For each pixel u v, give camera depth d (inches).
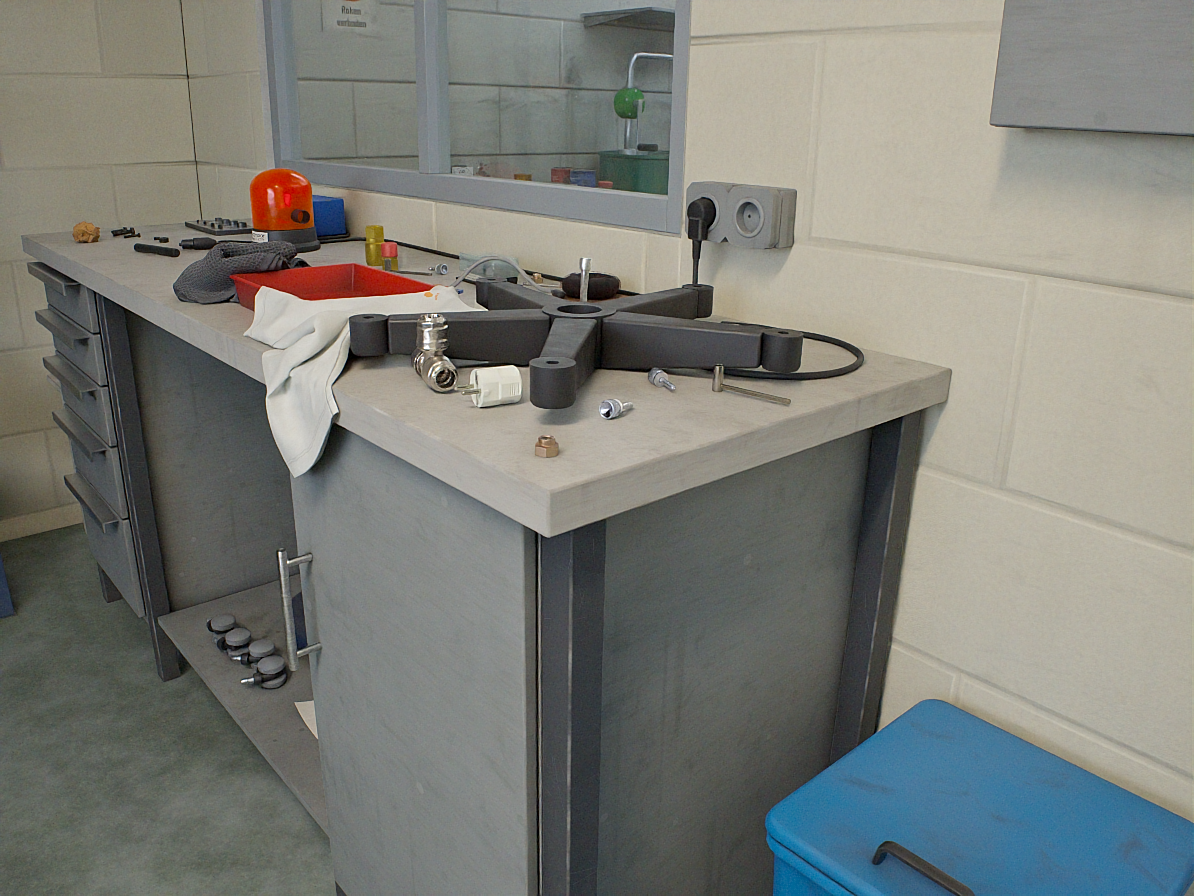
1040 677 42.23
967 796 38.31
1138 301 35.80
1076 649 40.64
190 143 109.17
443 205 71.47
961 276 41.23
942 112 40.23
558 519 28.19
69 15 97.16
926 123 40.91
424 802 41.45
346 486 40.55
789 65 45.63
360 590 41.77
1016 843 35.71
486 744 35.75
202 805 66.95
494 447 31.12
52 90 98.09
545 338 40.49
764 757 45.32
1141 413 36.58
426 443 32.56
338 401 37.33
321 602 45.74
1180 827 36.42
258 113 93.84
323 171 87.13
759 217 47.22
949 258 41.55
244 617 79.69
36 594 95.43
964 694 45.53
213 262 51.48
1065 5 32.60
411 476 35.77
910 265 43.02
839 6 42.85
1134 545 37.83
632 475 29.86
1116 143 35.16
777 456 34.92
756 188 46.34
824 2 43.39
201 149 108.01
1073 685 41.07
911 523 45.88
